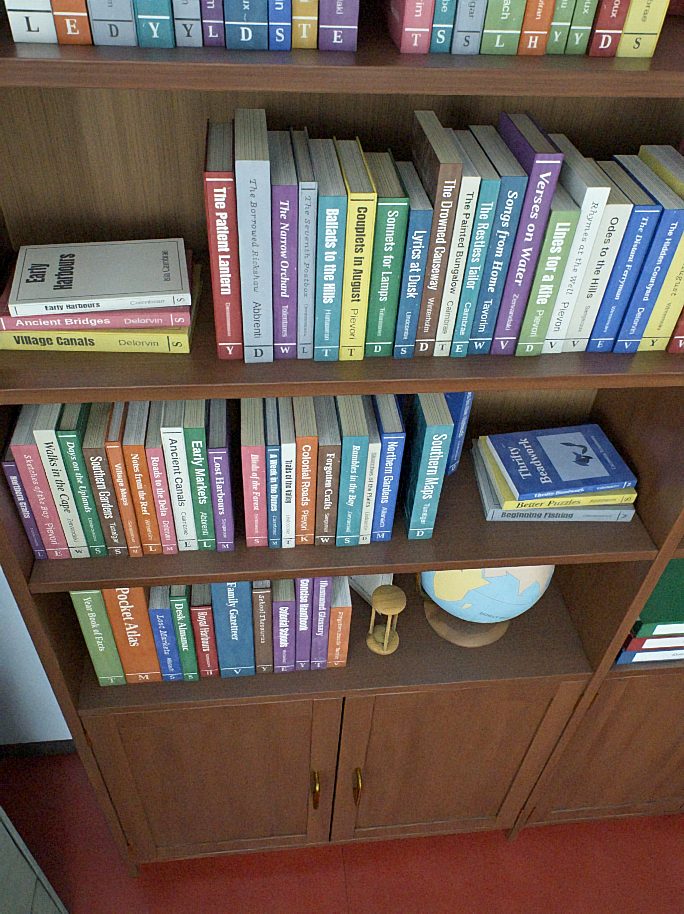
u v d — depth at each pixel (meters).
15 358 0.771
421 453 0.916
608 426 1.164
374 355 0.803
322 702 1.219
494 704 1.300
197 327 0.829
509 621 1.305
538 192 0.693
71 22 0.558
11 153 0.854
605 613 1.198
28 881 1.275
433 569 1.005
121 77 0.553
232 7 0.561
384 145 0.892
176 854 1.599
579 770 1.533
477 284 0.750
